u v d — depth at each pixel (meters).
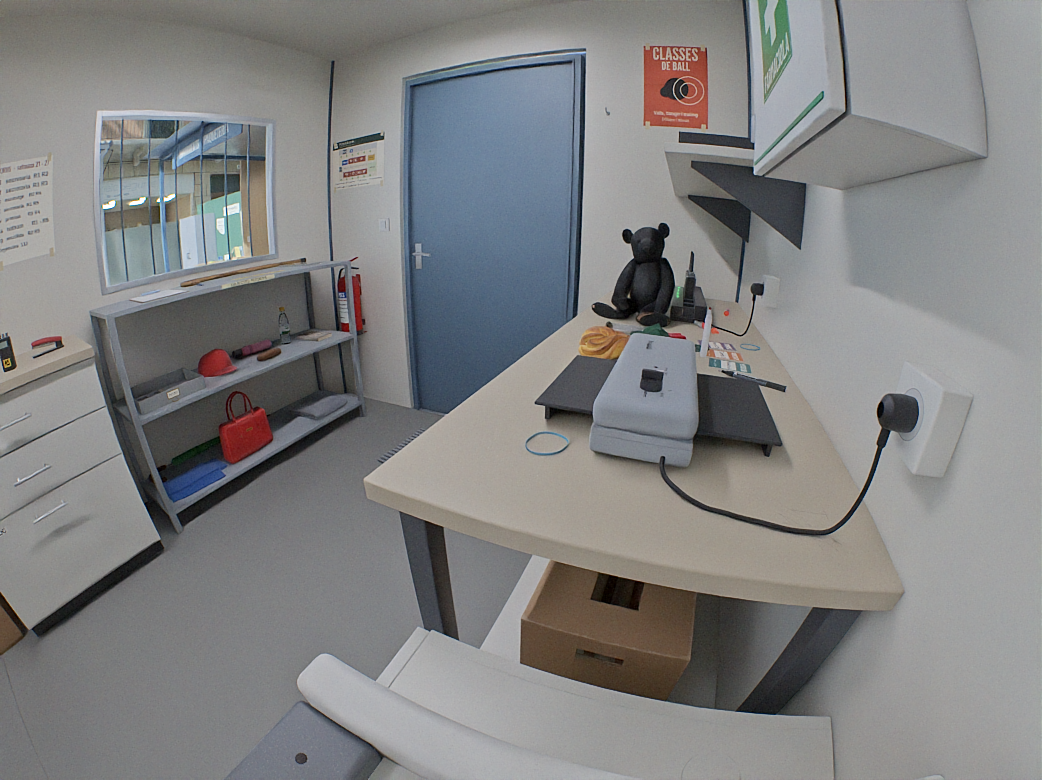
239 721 0.683
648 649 0.588
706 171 0.826
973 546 0.176
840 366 0.542
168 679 0.710
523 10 1.612
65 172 0.845
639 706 0.340
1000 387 0.180
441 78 1.881
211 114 1.453
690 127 1.569
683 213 1.716
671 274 1.255
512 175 1.965
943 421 0.233
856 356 0.485
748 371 0.831
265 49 1.589
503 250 2.116
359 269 2.487
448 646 0.418
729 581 0.314
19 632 0.479
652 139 1.652
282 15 1.341
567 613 0.673
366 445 2.196
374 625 1.116
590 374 0.691
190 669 0.777
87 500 0.865
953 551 0.200
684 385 0.526
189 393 1.411
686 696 0.645
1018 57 0.088
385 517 1.640
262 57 1.595
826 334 0.619
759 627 0.627
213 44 1.287
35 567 0.604
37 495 0.666
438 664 0.392
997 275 0.184
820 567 0.303
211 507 1.528
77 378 0.838
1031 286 0.142
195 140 2.731
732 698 0.607
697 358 0.910
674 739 0.296
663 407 0.464
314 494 1.738
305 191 2.207
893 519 0.313
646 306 1.234
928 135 0.195
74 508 0.808
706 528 0.376
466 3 1.539
